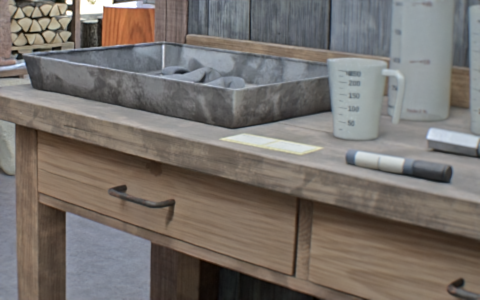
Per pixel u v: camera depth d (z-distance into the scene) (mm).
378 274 1013
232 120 1214
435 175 943
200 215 1216
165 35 1893
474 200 875
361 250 1029
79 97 1450
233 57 1615
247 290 1784
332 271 1061
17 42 8299
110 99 1391
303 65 1504
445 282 947
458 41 1411
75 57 1605
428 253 962
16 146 1514
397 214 944
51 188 1453
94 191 1375
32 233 1502
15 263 3180
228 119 1218
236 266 1180
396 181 953
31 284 1517
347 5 1565
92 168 1374
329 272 1065
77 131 1328
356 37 1556
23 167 1504
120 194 1277
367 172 992
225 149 1120
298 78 1508
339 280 1054
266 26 1702
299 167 1038
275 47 1661
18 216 1527
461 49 1408
